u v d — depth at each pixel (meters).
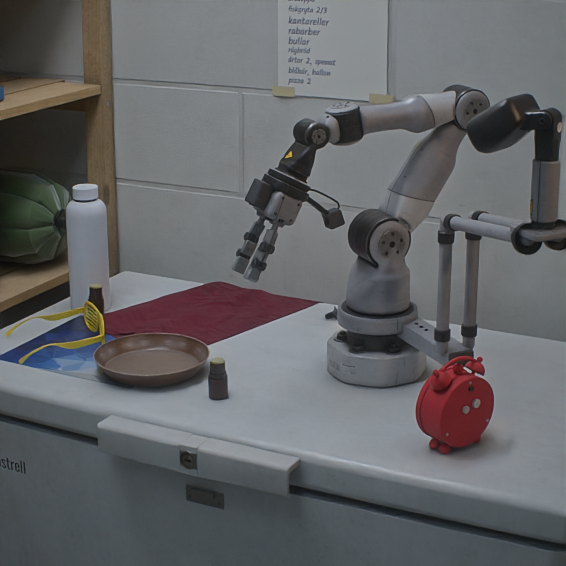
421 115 1.787
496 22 2.019
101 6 2.315
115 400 1.797
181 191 2.395
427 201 1.824
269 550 1.709
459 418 1.613
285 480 1.613
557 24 1.972
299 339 2.038
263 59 2.235
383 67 2.130
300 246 2.309
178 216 2.415
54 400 1.812
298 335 2.056
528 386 1.846
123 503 1.810
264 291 2.261
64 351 1.981
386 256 1.815
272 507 1.686
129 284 2.313
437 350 1.733
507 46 2.022
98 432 1.738
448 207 2.153
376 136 2.177
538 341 2.027
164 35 2.315
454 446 1.622
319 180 2.253
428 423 1.616
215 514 1.735
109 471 1.804
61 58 2.438
